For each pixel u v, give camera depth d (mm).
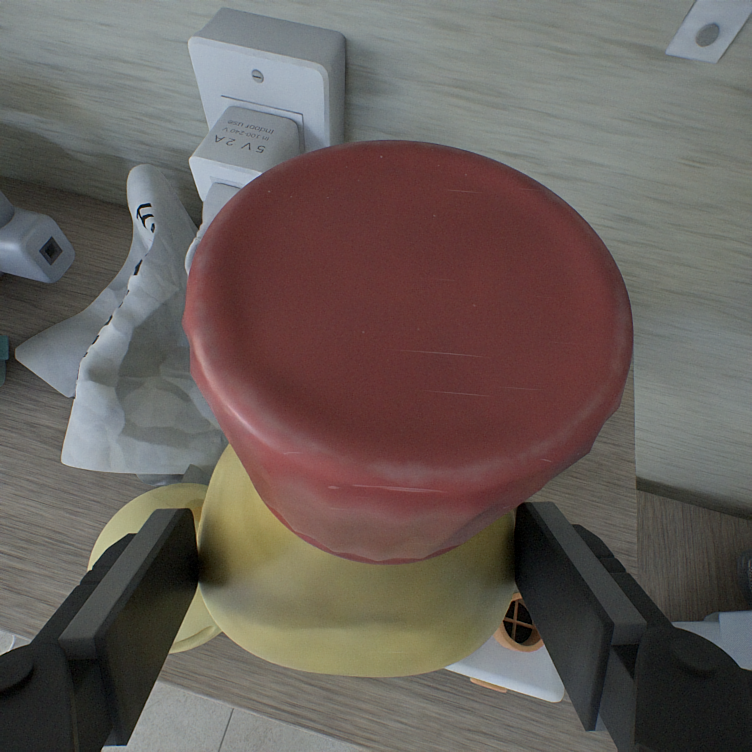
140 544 87
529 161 259
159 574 86
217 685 229
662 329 343
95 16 253
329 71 216
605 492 290
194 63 225
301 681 232
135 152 331
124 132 318
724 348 343
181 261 266
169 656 234
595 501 287
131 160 338
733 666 61
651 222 271
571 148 246
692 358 361
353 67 240
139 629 78
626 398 324
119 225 373
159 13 243
